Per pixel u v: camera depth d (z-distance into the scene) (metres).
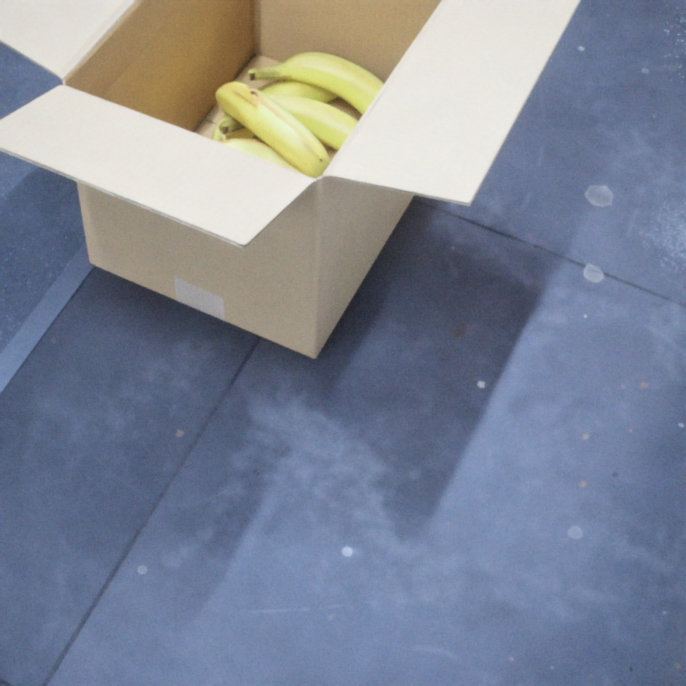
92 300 1.127
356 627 0.956
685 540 1.010
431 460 1.046
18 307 1.117
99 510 1.004
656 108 1.309
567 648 0.951
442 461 1.046
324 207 0.945
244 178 0.889
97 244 1.119
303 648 0.944
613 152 1.267
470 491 1.030
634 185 1.241
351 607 0.965
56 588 0.962
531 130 1.279
